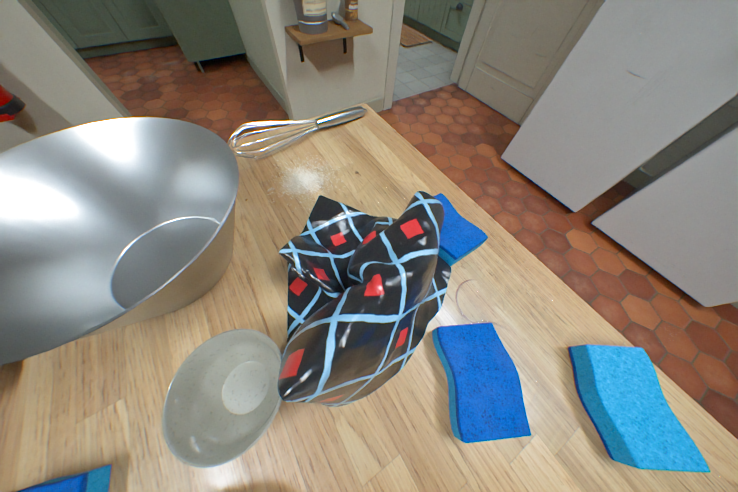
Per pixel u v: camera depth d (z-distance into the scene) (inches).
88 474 7.01
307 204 14.12
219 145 9.88
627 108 39.33
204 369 8.52
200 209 12.85
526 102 69.68
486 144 68.66
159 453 7.95
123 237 11.79
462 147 67.42
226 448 7.18
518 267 12.37
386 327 6.90
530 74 65.90
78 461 7.77
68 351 9.47
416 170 16.16
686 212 39.07
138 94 75.64
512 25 64.46
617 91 39.45
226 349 8.94
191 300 9.97
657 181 40.37
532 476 8.01
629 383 8.68
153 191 11.96
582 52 40.95
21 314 7.82
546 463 8.21
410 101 80.10
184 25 74.37
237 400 8.60
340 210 13.09
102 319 9.09
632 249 47.49
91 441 8.04
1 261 8.43
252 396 8.68
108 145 10.45
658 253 44.36
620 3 35.24
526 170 58.44
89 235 10.77
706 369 38.18
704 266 40.03
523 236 51.18
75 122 41.72
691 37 31.53
